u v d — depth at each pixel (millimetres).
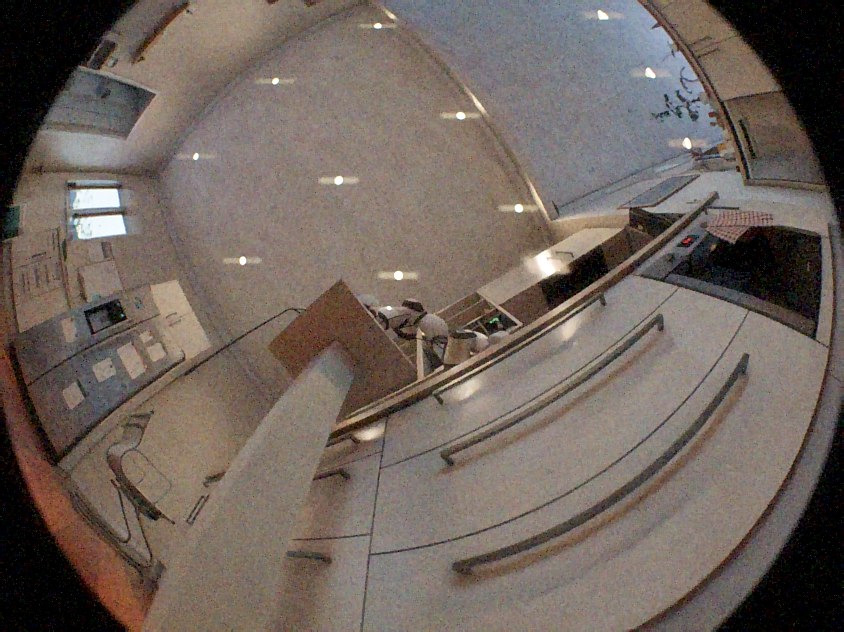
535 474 325
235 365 2970
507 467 370
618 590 89
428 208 2631
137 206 1717
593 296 591
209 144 2112
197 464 1617
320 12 1306
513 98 2639
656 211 1022
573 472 286
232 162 2271
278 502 223
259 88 1920
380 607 196
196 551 89
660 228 961
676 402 241
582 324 586
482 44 2230
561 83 2332
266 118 2120
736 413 130
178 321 1782
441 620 155
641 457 225
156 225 2120
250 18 804
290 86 1986
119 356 923
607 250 1446
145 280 1816
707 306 301
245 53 1364
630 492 180
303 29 1511
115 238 1325
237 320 2954
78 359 493
